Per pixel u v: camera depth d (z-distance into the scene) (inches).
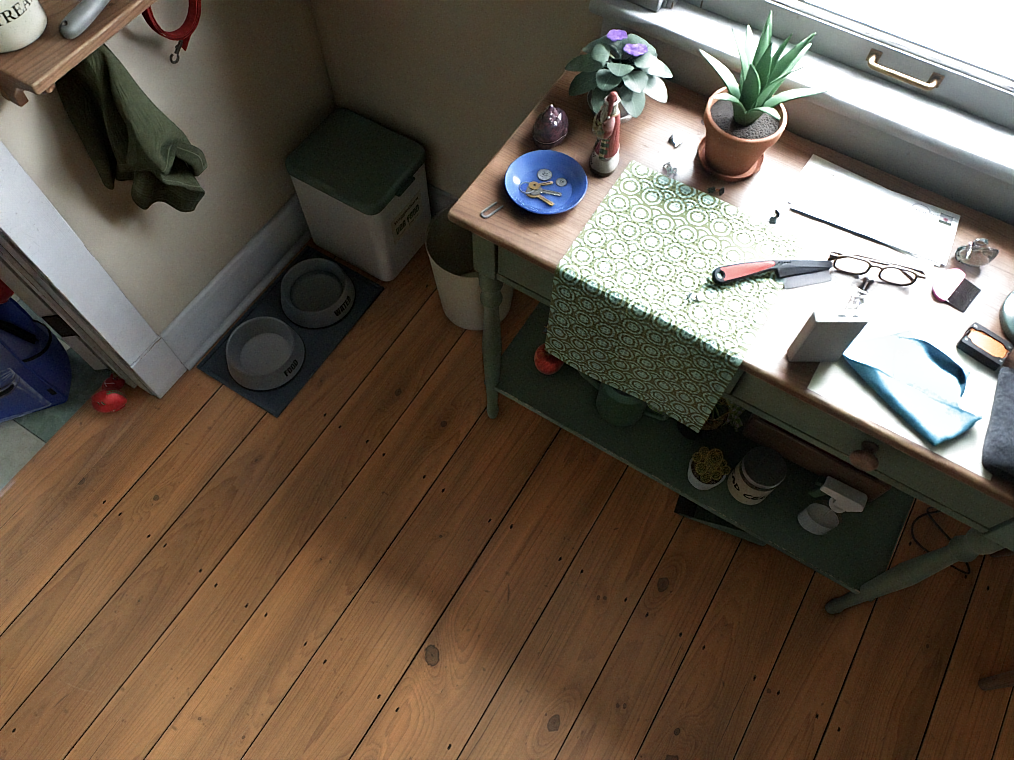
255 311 79.85
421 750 61.20
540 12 54.54
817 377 41.15
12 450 72.88
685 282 43.81
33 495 70.64
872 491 61.06
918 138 44.31
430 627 65.56
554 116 46.80
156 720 62.20
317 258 79.95
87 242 59.15
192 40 58.46
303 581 67.32
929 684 63.49
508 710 62.57
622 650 64.70
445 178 77.87
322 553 68.45
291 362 75.06
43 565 67.91
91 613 66.05
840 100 45.29
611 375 50.20
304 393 75.67
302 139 76.33
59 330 69.11
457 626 65.56
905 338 41.80
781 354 41.80
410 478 71.67
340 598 66.65
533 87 60.80
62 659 64.33
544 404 66.88
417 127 73.63
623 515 70.05
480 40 59.96
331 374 76.64
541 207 46.23
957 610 66.21
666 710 62.57
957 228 45.73
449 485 71.35
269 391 75.62
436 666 64.08
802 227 45.76
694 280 43.87
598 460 72.47
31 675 63.76
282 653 64.58
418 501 70.64
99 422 73.99
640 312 43.09
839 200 46.41
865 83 45.75
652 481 71.55
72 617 65.89
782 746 61.36
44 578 67.40
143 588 67.01
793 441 61.70
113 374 76.56
